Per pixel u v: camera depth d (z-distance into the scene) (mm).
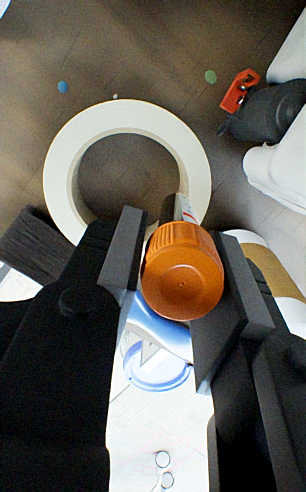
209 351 59
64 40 173
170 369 1285
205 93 190
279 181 118
